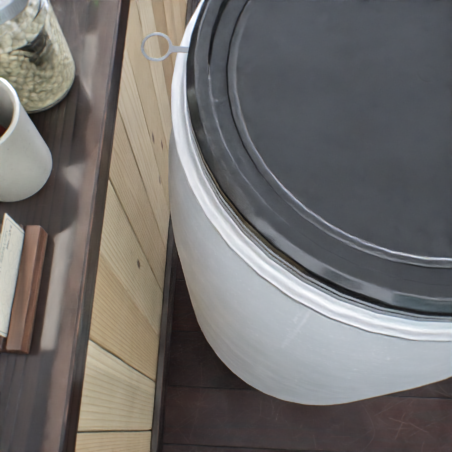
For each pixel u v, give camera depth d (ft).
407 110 1.590
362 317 1.495
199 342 4.468
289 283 1.526
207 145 1.520
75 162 1.653
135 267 3.015
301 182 1.518
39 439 1.402
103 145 1.684
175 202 1.994
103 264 2.252
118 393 2.682
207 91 1.566
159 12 3.497
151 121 3.347
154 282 3.780
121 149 2.511
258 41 1.669
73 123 1.696
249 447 4.215
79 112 1.708
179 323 4.519
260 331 1.921
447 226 1.475
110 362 2.471
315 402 3.169
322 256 1.407
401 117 1.583
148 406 3.731
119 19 1.831
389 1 1.716
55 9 1.835
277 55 1.652
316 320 1.641
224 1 1.687
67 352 1.472
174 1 4.224
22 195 1.581
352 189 1.511
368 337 1.620
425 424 4.262
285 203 1.498
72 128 1.690
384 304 1.400
